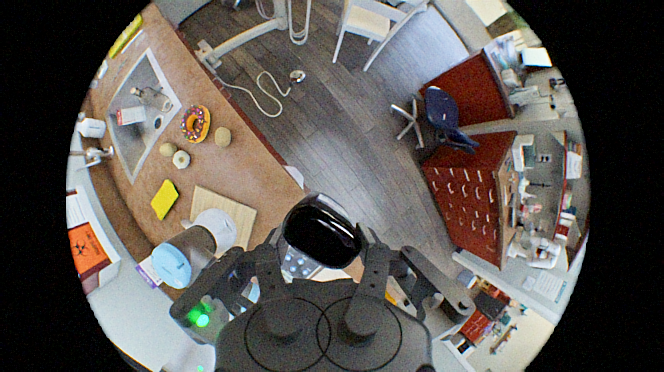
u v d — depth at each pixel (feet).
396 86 4.108
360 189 4.514
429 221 5.255
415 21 3.626
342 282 0.219
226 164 1.143
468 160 2.822
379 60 3.848
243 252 0.272
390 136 4.380
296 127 3.897
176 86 0.876
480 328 5.869
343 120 4.068
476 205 3.029
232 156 1.142
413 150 4.599
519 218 2.571
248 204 1.238
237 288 0.243
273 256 0.267
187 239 0.699
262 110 3.620
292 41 3.312
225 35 2.811
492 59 1.559
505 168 1.952
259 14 2.822
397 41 3.766
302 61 3.523
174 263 0.533
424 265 0.233
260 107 3.615
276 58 3.375
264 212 1.275
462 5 3.506
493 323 5.475
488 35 4.243
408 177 4.734
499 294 6.687
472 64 2.049
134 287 0.628
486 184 2.391
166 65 0.772
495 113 2.393
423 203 5.039
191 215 1.114
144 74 0.811
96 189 0.548
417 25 3.681
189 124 0.941
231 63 3.136
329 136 4.090
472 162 2.667
